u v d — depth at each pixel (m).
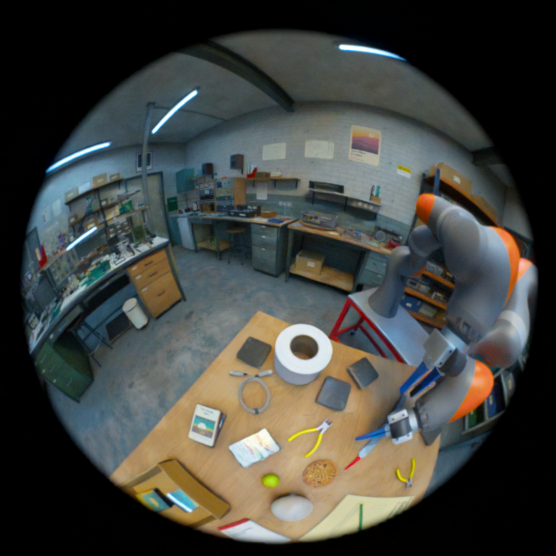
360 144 1.101
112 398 0.455
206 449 0.175
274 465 0.165
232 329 1.427
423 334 0.628
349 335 1.425
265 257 2.072
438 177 0.579
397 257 0.624
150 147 1.349
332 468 0.141
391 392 0.302
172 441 0.160
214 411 0.252
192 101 0.610
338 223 1.902
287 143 1.499
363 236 1.637
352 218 1.761
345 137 1.130
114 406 0.407
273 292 1.958
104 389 0.463
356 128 0.968
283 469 0.155
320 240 2.173
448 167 0.436
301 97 0.826
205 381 0.339
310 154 1.486
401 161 0.959
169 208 2.620
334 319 1.614
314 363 0.320
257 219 1.853
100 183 0.758
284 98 0.847
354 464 0.140
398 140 0.788
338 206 1.766
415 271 0.561
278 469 0.155
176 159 2.115
